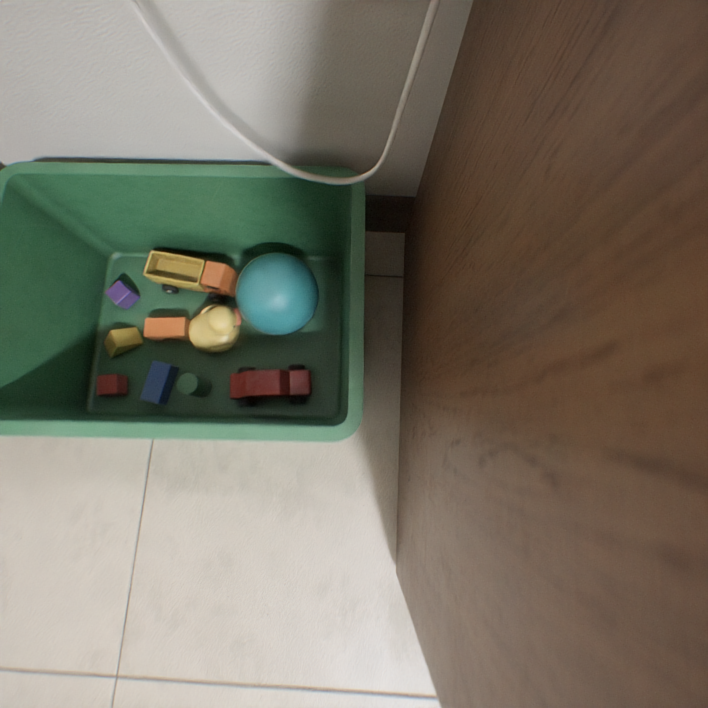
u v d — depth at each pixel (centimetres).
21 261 49.2
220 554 56.8
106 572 56.4
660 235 10.3
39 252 51.8
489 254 23.5
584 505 12.9
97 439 60.2
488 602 20.8
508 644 18.1
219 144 49.8
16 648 54.4
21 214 49.1
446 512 30.2
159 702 53.0
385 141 47.7
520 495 17.7
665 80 10.4
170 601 55.6
